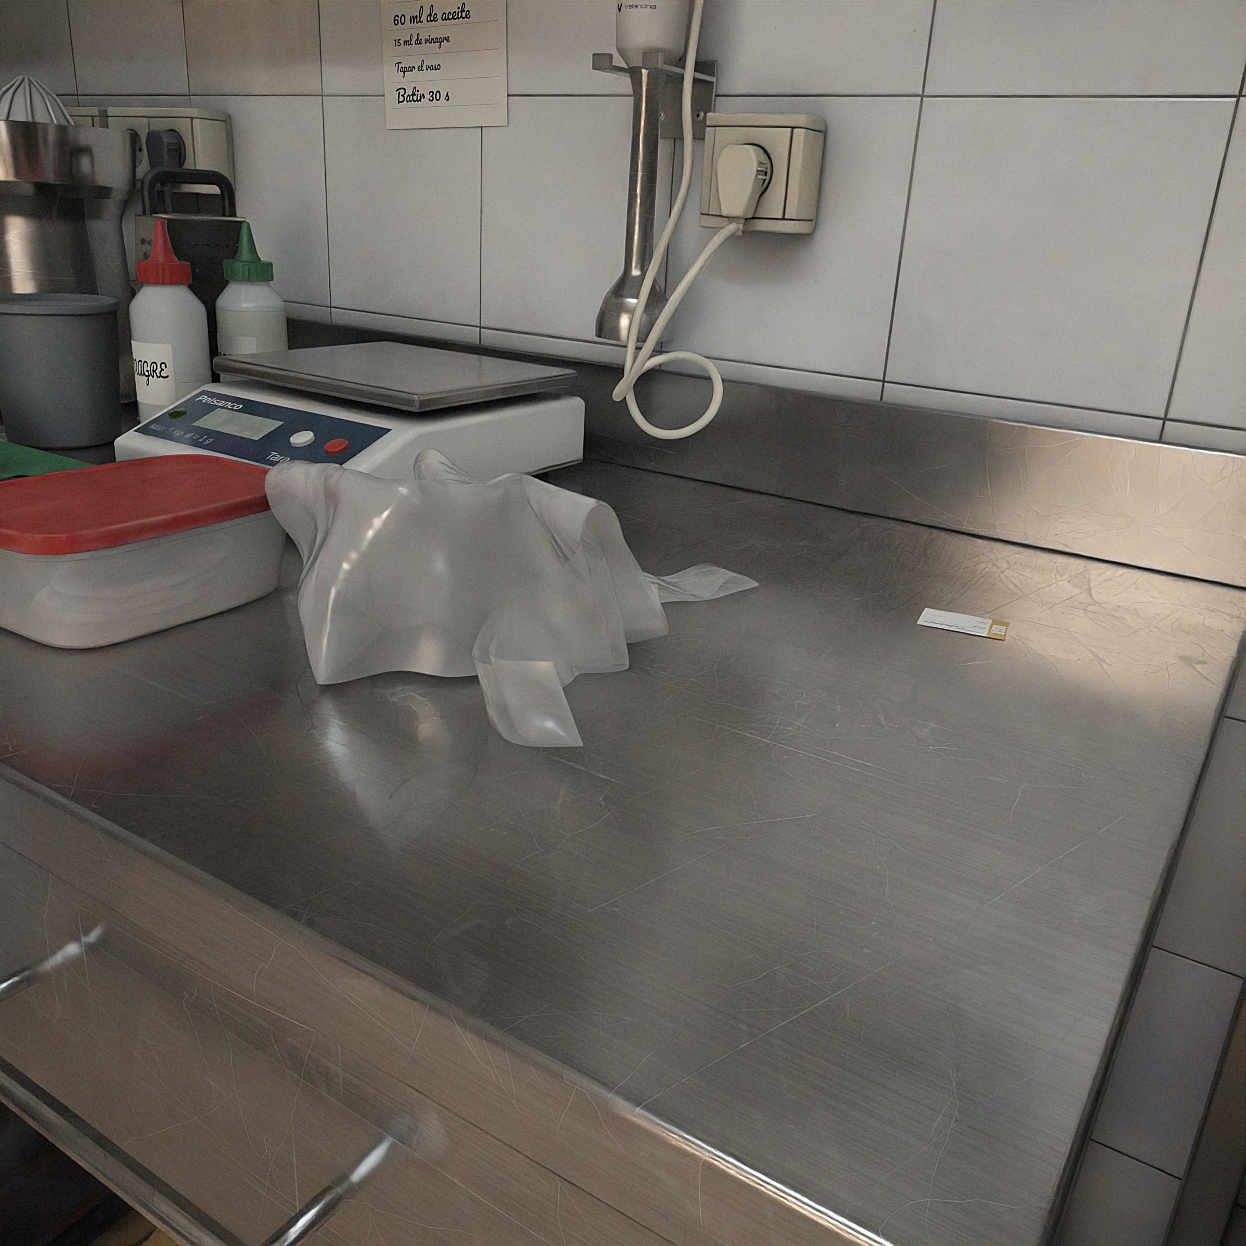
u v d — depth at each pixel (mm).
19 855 465
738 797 447
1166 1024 879
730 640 610
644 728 501
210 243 1013
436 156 1036
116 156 1053
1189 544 763
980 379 822
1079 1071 312
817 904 381
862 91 812
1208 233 719
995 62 759
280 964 363
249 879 376
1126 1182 936
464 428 815
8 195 1012
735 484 943
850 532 833
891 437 857
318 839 402
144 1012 442
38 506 558
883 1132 287
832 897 385
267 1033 395
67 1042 490
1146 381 761
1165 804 461
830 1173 274
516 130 981
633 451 990
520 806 431
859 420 867
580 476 955
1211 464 742
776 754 484
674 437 851
